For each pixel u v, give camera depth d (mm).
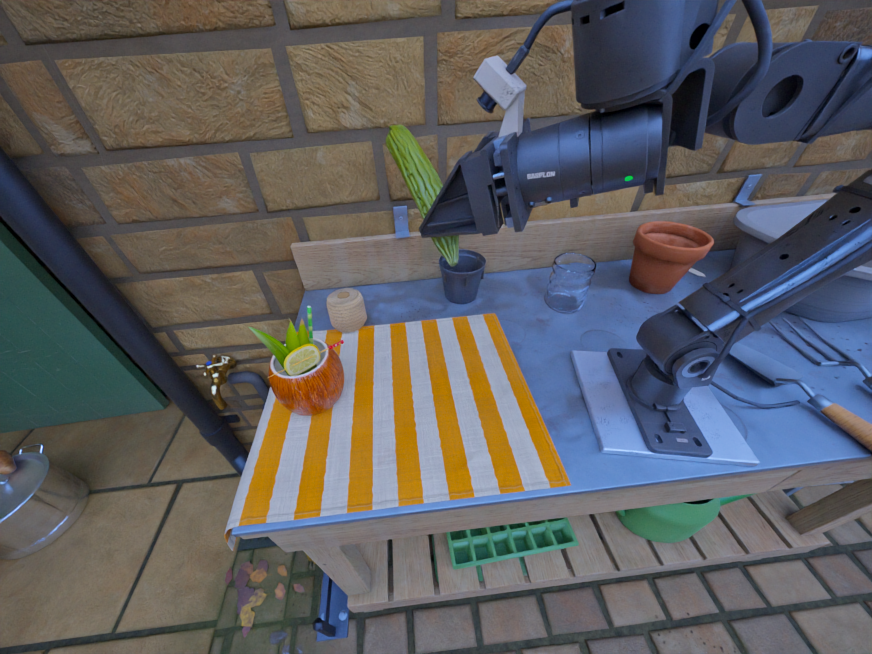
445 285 699
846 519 775
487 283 769
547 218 747
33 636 975
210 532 1164
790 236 343
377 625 953
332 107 572
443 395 527
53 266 627
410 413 504
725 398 497
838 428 451
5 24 472
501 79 244
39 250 605
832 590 959
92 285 674
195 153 600
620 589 985
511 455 444
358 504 409
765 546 834
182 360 929
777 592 959
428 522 457
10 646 967
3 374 1312
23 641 968
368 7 493
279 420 505
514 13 515
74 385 1402
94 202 638
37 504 1099
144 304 797
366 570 782
